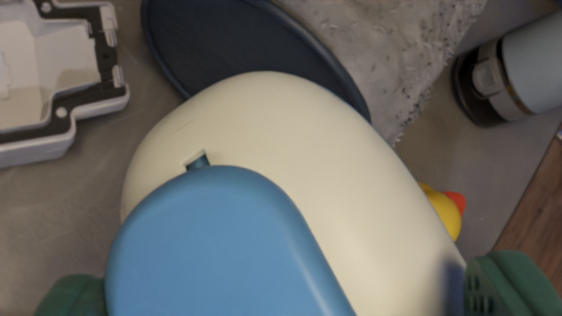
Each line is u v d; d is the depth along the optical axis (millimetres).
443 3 378
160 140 136
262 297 96
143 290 102
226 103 132
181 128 134
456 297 125
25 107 410
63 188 450
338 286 97
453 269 129
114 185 464
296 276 95
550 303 93
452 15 402
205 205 101
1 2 392
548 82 520
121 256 105
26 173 442
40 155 421
